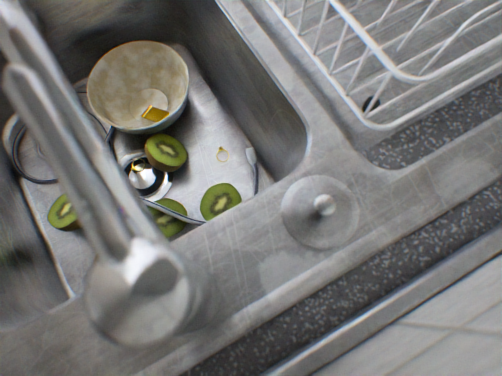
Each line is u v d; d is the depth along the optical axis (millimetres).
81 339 291
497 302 193
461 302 226
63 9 461
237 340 288
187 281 148
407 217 309
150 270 144
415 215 309
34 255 451
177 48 581
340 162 328
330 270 298
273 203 319
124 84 544
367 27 357
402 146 332
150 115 528
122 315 140
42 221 503
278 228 312
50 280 454
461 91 351
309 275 298
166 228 466
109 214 148
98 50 538
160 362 283
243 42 380
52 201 512
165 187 509
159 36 571
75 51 520
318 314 292
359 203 315
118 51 514
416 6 380
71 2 459
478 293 224
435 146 331
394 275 298
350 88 321
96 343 290
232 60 433
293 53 372
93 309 142
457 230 307
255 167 504
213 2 400
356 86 356
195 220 452
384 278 298
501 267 248
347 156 329
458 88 332
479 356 149
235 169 515
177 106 528
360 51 370
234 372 281
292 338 287
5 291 364
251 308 292
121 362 285
